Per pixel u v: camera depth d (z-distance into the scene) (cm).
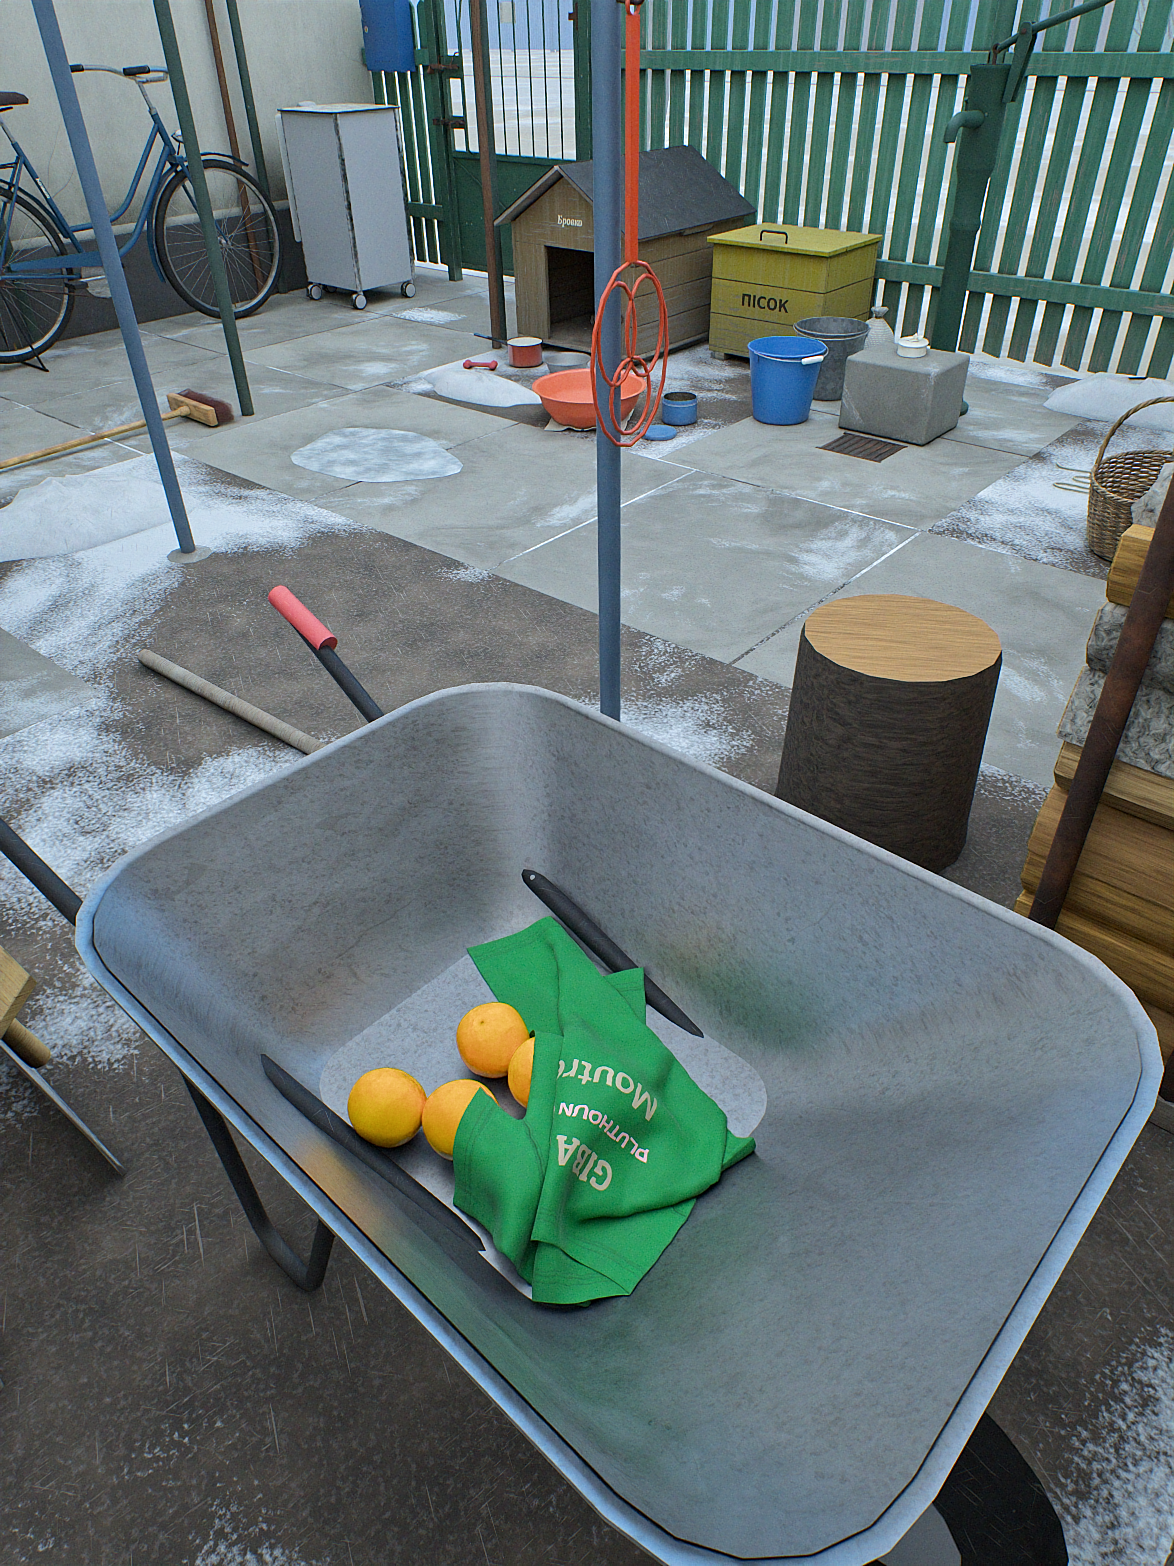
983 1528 81.6
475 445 368.7
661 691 233.8
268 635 258.1
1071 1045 86.6
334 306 549.1
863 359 359.2
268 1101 92.3
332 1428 112.9
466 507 322.6
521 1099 102.4
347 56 558.1
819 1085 104.2
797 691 175.9
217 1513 106.7
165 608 270.9
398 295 567.9
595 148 149.2
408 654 249.3
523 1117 105.4
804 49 418.5
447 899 124.9
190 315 538.1
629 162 147.9
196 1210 133.9
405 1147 102.8
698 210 435.1
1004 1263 69.7
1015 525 304.6
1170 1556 97.0
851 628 172.9
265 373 447.7
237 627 261.8
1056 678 235.2
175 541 305.6
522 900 128.3
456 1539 104.5
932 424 357.7
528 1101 98.5
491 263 451.6
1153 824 130.9
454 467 350.1
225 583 282.3
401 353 470.6
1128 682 115.9
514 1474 109.1
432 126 559.8
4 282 439.8
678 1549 55.7
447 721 125.9
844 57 406.5
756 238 422.6
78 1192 136.2
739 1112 105.4
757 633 254.4
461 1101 98.2
